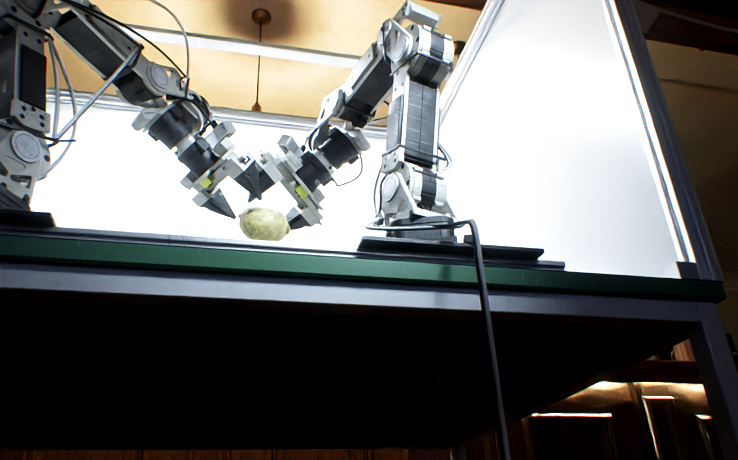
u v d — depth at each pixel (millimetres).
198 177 1108
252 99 3284
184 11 2748
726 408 727
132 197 1712
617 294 759
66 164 1711
